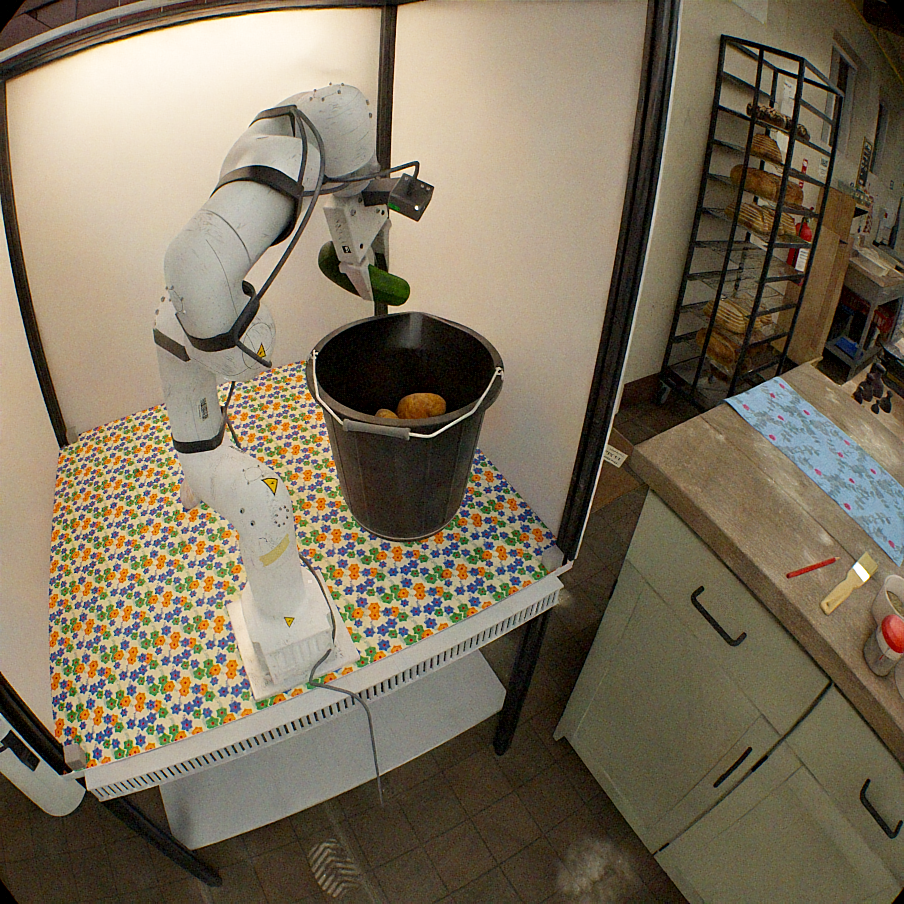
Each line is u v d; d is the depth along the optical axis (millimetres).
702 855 910
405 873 1127
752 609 725
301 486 1035
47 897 785
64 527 876
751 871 770
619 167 627
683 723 923
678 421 2727
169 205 977
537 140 746
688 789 933
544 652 1677
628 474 2358
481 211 930
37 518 788
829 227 2863
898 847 442
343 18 948
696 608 791
